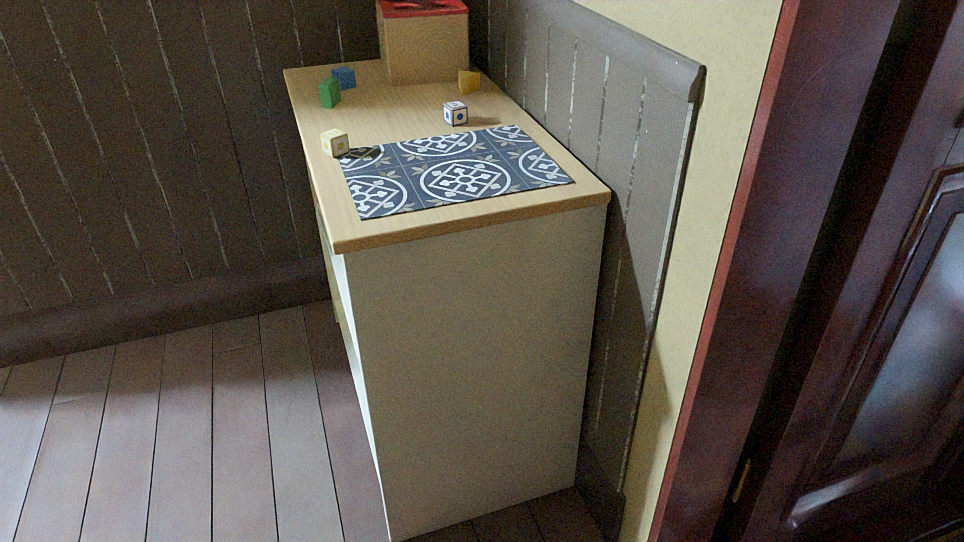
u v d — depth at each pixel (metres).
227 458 1.415
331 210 0.886
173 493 1.341
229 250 1.695
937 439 1.194
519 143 1.059
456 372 1.038
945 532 1.255
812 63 0.610
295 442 1.450
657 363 0.940
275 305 1.832
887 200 0.739
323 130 1.117
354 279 0.870
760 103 0.636
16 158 1.402
